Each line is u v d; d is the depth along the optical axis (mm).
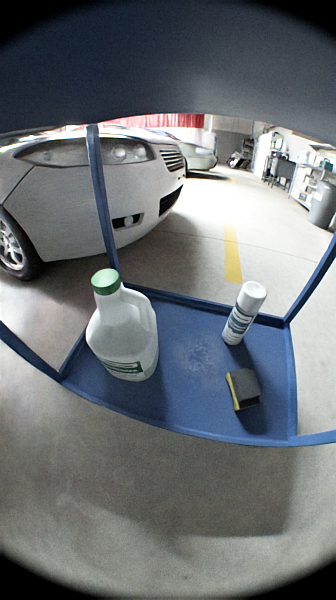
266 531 217
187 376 444
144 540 226
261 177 5018
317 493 274
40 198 581
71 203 640
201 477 402
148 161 732
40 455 389
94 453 441
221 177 4214
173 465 435
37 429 458
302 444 240
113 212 753
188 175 4064
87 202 664
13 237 822
